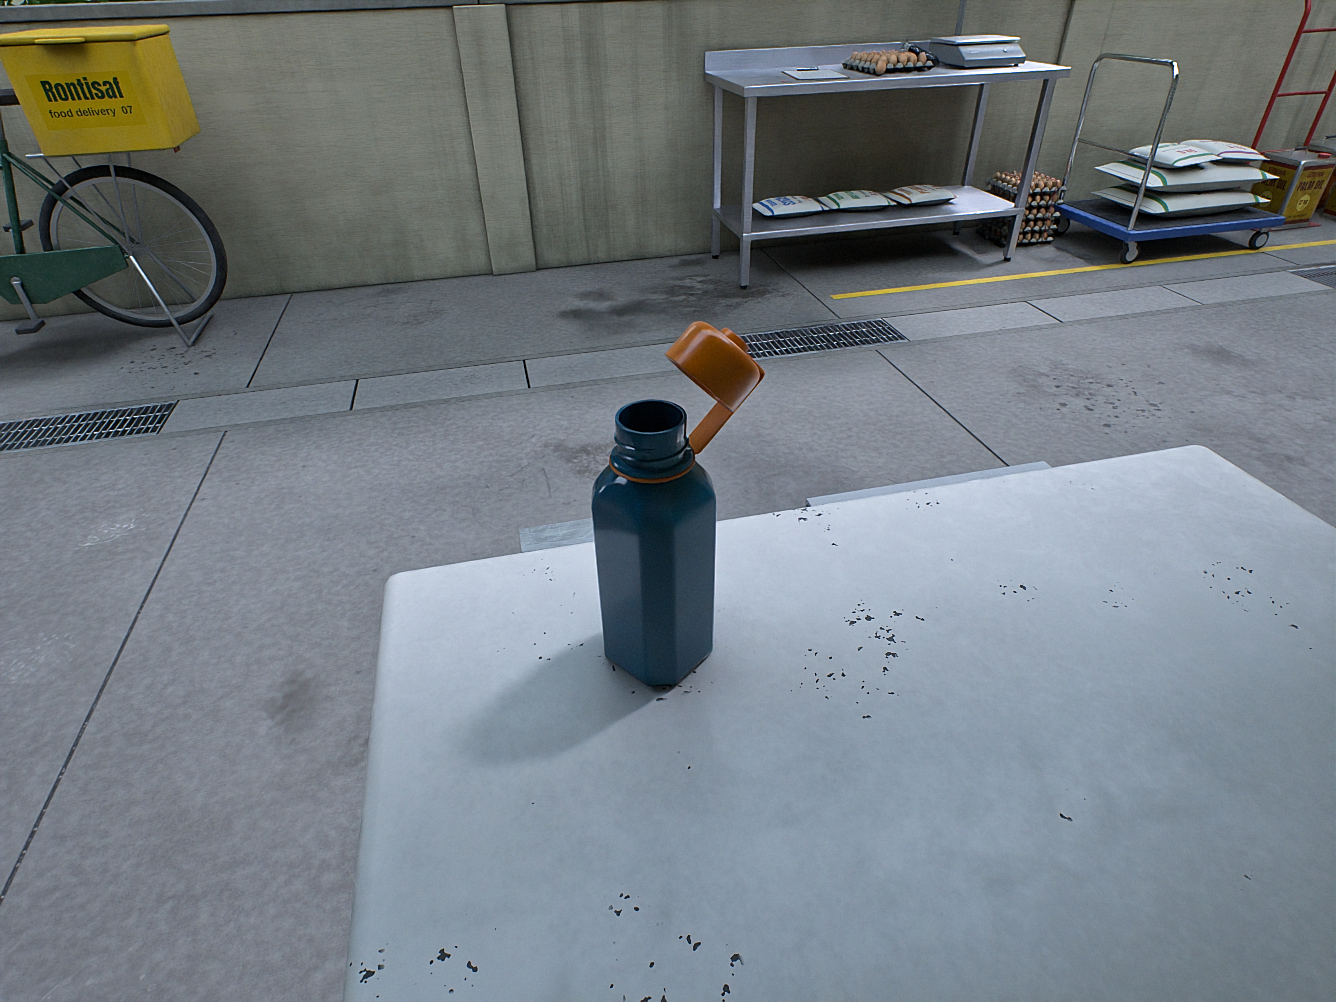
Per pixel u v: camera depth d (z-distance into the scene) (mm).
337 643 1754
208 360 3077
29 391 2882
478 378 2883
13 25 2937
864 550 634
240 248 3547
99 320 3472
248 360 3068
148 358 3108
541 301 3535
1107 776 454
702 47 3520
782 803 445
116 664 1717
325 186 3485
